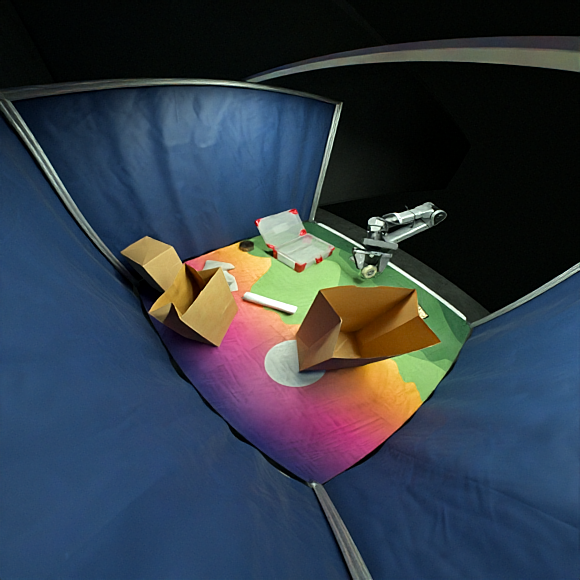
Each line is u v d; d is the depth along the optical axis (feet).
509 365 0.978
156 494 0.187
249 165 1.872
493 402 0.769
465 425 0.765
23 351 0.252
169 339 1.778
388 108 5.455
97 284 1.178
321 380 1.667
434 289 6.670
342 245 3.128
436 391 1.546
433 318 2.273
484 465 0.335
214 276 1.367
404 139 8.581
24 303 0.341
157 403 0.782
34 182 0.486
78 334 0.615
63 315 0.561
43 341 0.367
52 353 0.380
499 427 0.518
